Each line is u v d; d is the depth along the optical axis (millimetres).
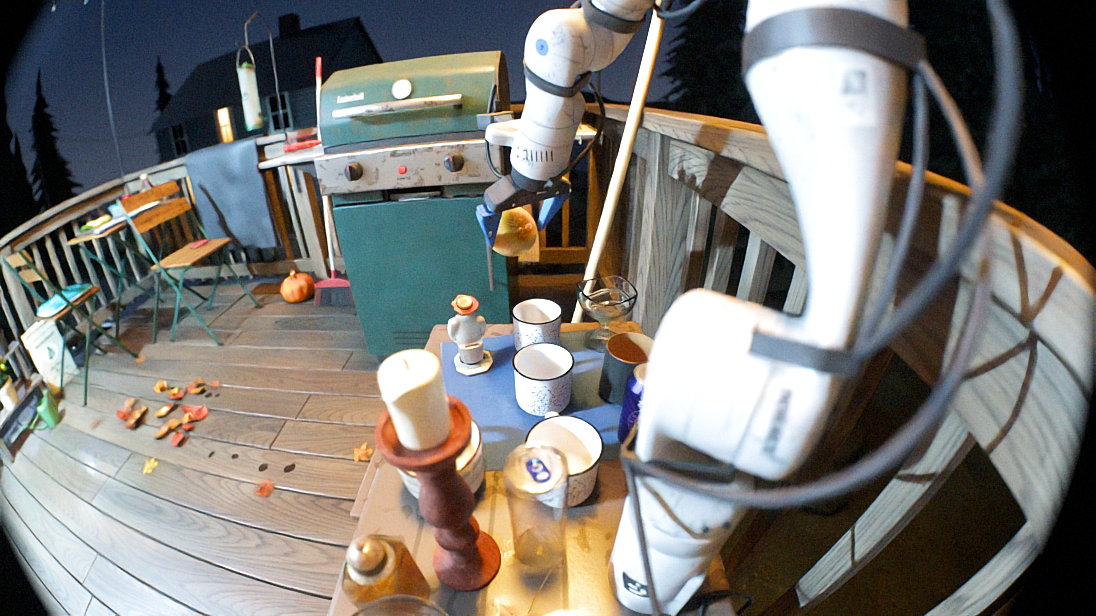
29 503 624
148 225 1434
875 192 130
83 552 607
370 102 1023
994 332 134
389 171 1060
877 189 130
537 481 303
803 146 148
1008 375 120
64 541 597
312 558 820
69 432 1030
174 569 696
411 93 1015
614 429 544
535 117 412
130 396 1303
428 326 1367
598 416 569
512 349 727
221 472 1027
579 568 367
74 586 481
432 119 1038
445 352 723
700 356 184
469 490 311
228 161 1799
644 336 593
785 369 161
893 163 131
